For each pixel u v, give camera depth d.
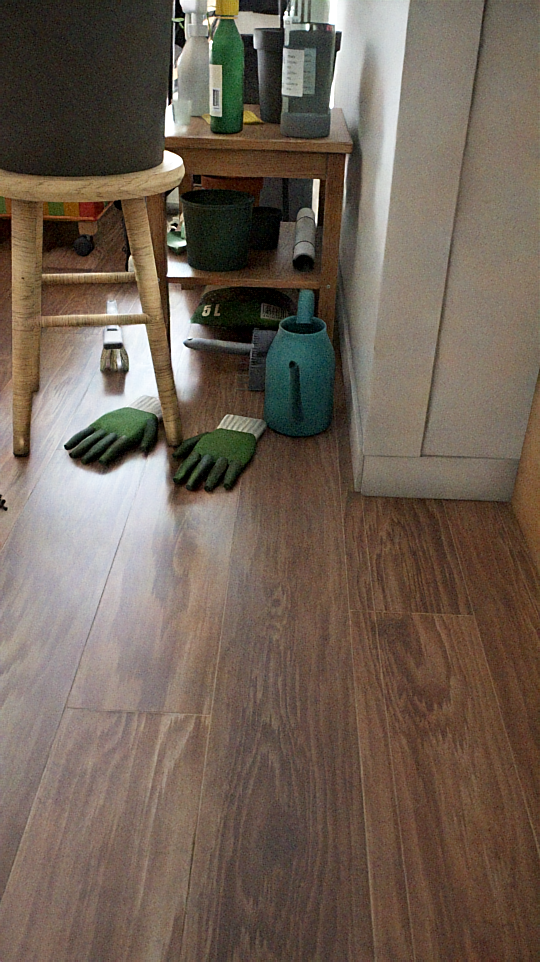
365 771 0.754
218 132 1.382
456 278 1.007
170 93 2.460
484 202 0.959
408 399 1.080
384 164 1.050
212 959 0.605
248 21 4.212
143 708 0.812
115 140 1.043
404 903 0.646
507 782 0.748
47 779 0.736
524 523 1.086
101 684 0.838
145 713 0.806
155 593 0.965
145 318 1.176
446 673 0.866
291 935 0.622
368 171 1.275
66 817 0.704
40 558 1.017
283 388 1.272
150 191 1.083
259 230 1.627
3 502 1.113
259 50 1.471
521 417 1.101
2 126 1.031
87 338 1.645
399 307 1.016
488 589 0.990
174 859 0.673
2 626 0.908
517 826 0.709
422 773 0.754
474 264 0.997
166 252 1.479
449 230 0.965
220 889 0.652
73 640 0.892
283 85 1.355
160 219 1.435
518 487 1.121
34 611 0.931
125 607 0.942
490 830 0.705
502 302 1.020
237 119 1.383
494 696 0.839
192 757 0.762
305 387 1.264
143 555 1.028
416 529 1.096
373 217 1.164
